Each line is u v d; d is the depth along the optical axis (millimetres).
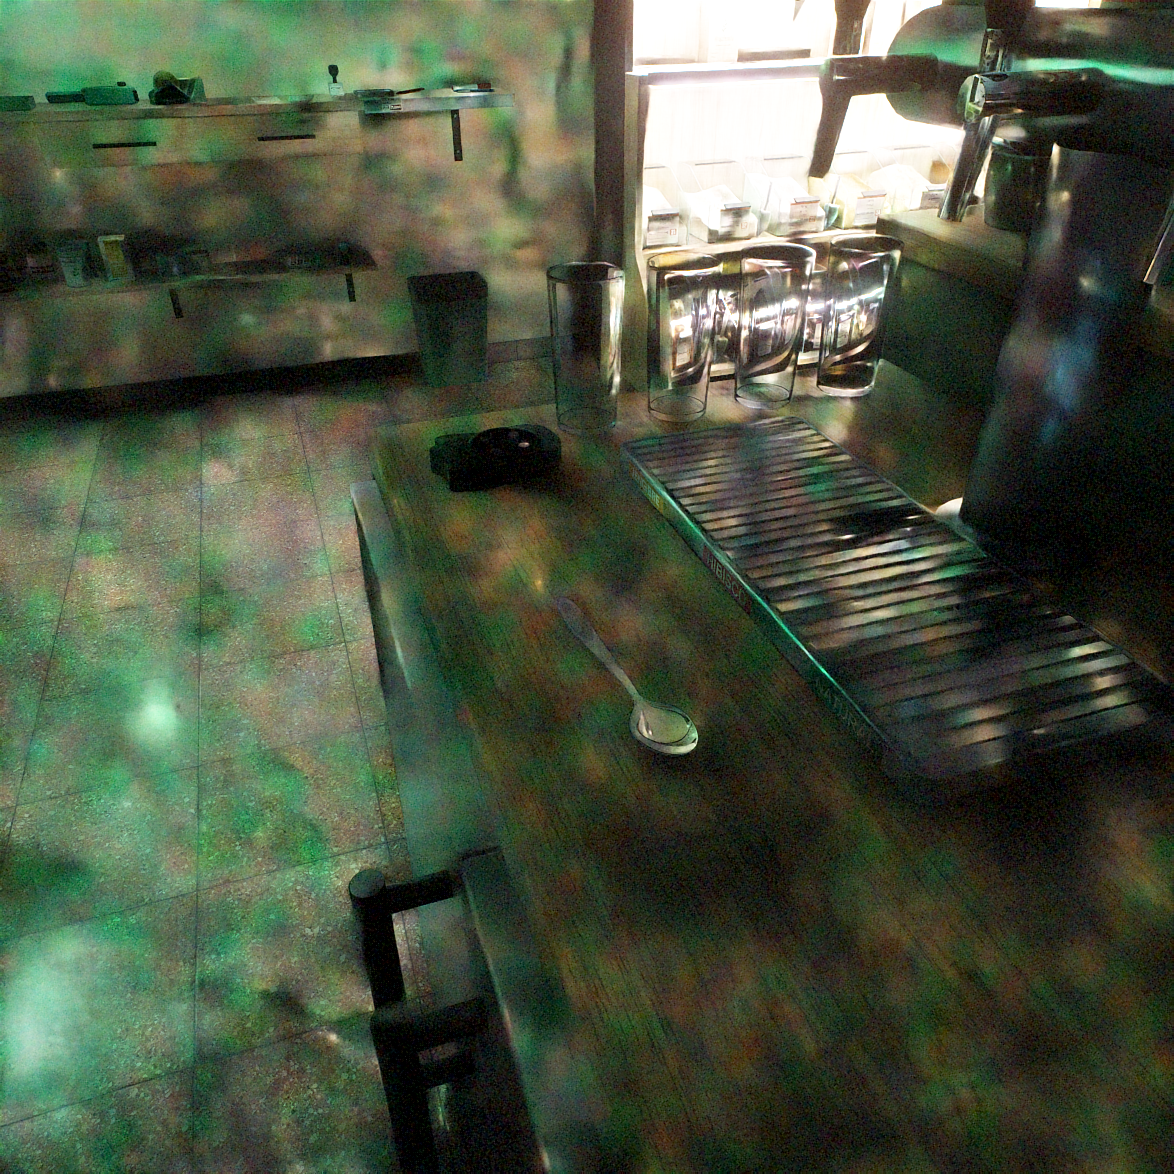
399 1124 535
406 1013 500
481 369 3482
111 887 1567
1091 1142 347
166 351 3292
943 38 648
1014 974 404
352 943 1468
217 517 2643
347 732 1880
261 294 3292
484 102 2980
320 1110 1255
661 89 3344
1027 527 668
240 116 2797
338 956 1449
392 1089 515
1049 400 620
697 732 520
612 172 3264
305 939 1476
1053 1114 355
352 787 1751
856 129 3652
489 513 757
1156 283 430
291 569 2405
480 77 3159
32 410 3247
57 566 2429
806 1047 377
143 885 1569
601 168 3357
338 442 3066
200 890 1558
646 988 400
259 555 2465
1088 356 599
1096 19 551
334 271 3121
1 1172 1199
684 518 699
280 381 3459
